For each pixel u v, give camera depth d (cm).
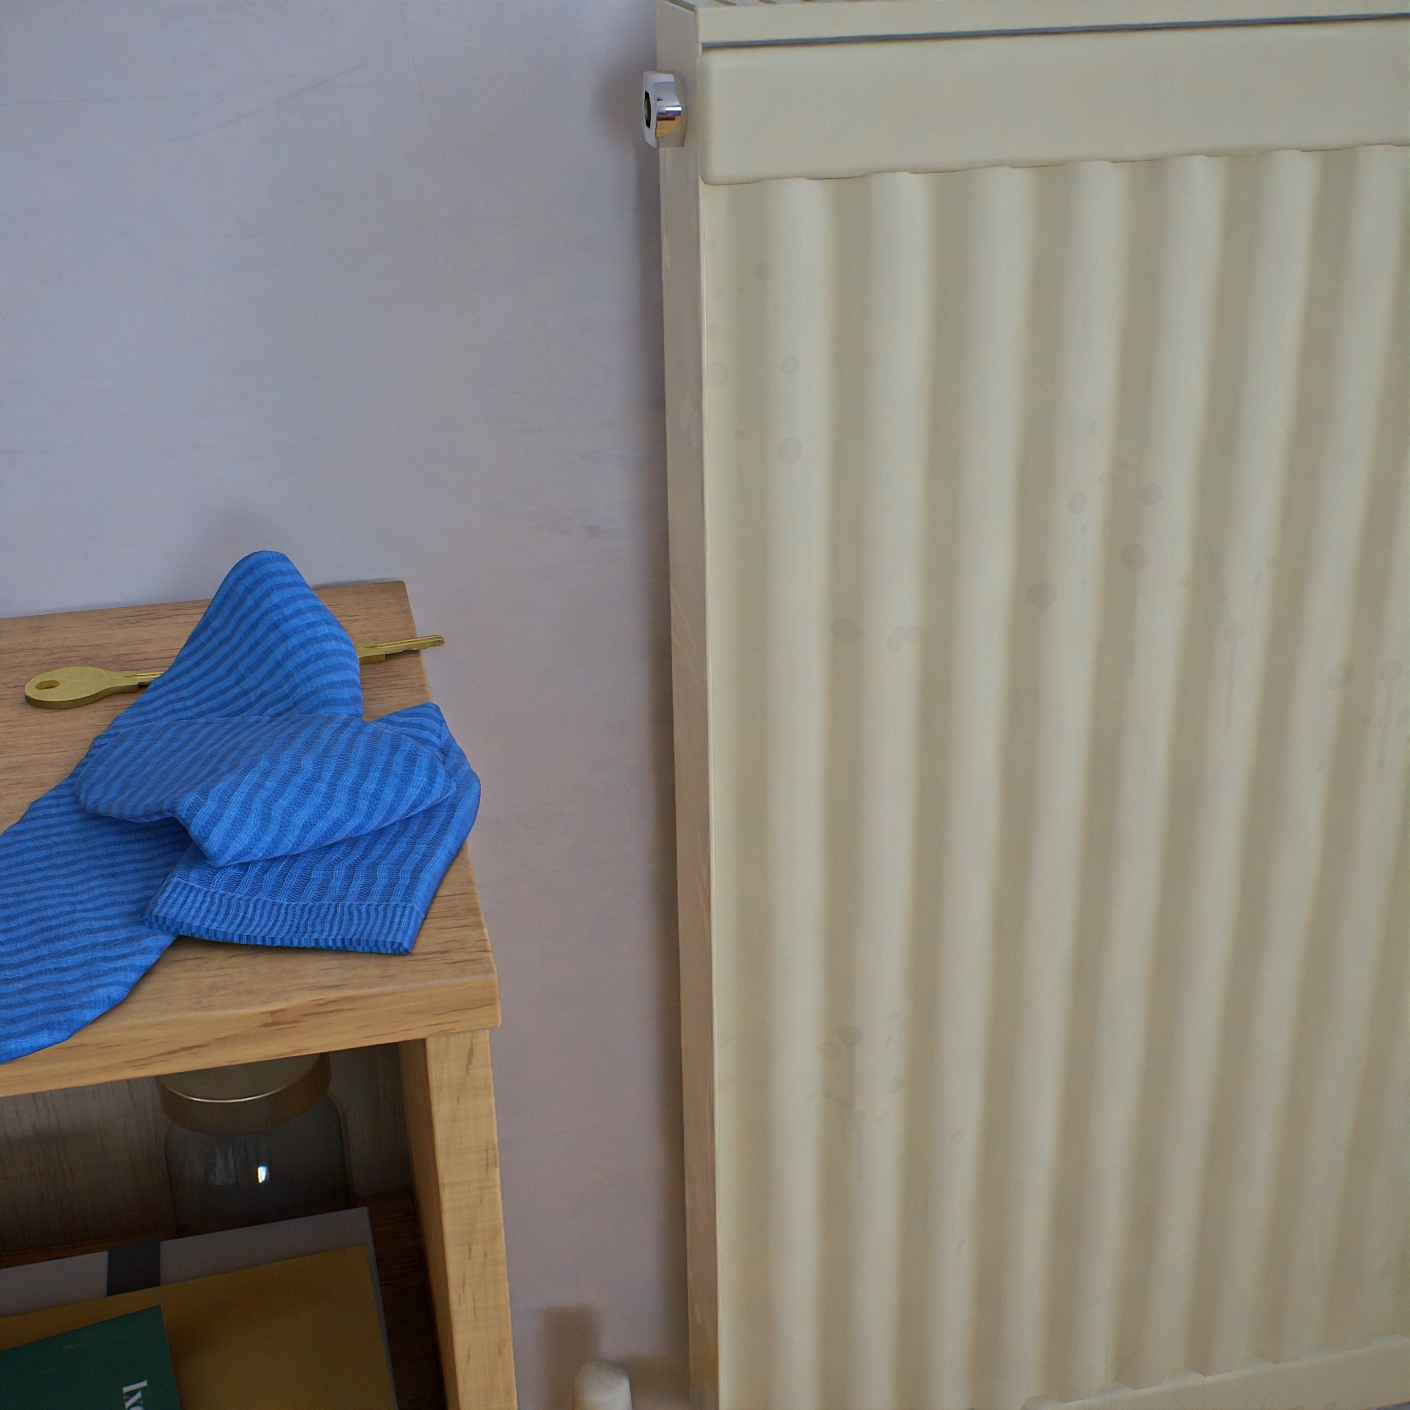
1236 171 63.1
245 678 58.8
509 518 71.2
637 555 72.9
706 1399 83.0
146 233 64.4
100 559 68.5
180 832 52.2
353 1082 78.2
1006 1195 78.4
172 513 68.4
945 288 62.5
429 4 63.4
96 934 47.2
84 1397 59.2
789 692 66.8
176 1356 62.4
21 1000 44.9
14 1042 43.5
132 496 67.9
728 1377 79.9
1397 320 66.6
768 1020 72.3
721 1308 78.3
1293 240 64.3
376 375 68.0
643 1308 88.2
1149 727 70.6
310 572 70.4
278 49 62.9
